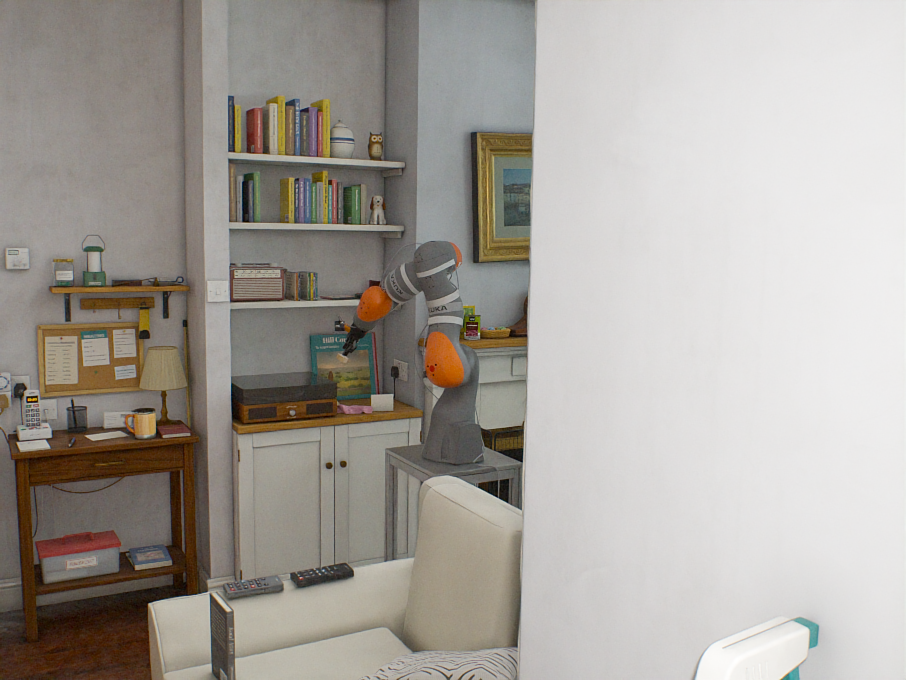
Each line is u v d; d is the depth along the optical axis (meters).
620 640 0.746
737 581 0.626
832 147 0.541
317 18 3.983
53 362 3.593
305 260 4.087
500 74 4.069
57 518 3.679
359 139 4.149
